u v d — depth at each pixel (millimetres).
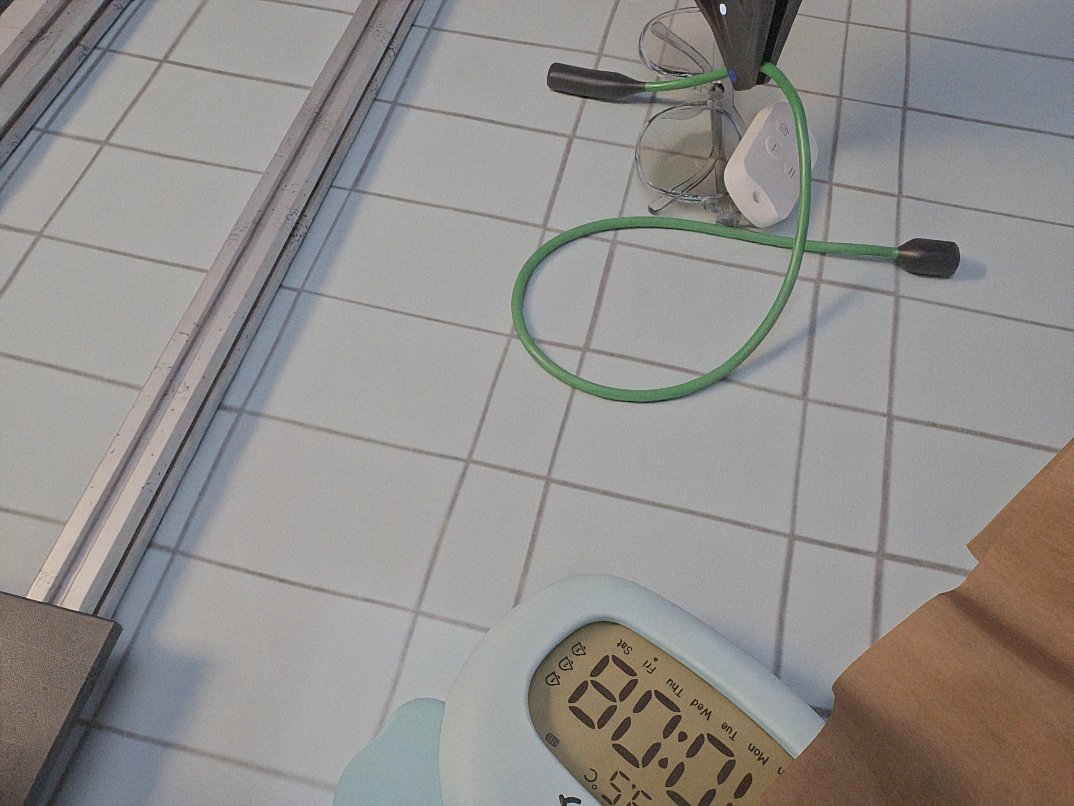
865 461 339
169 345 337
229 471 333
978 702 280
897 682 289
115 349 360
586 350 363
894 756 273
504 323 370
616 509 327
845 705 268
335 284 379
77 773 278
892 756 271
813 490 332
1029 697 275
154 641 300
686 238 395
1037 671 279
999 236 398
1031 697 275
